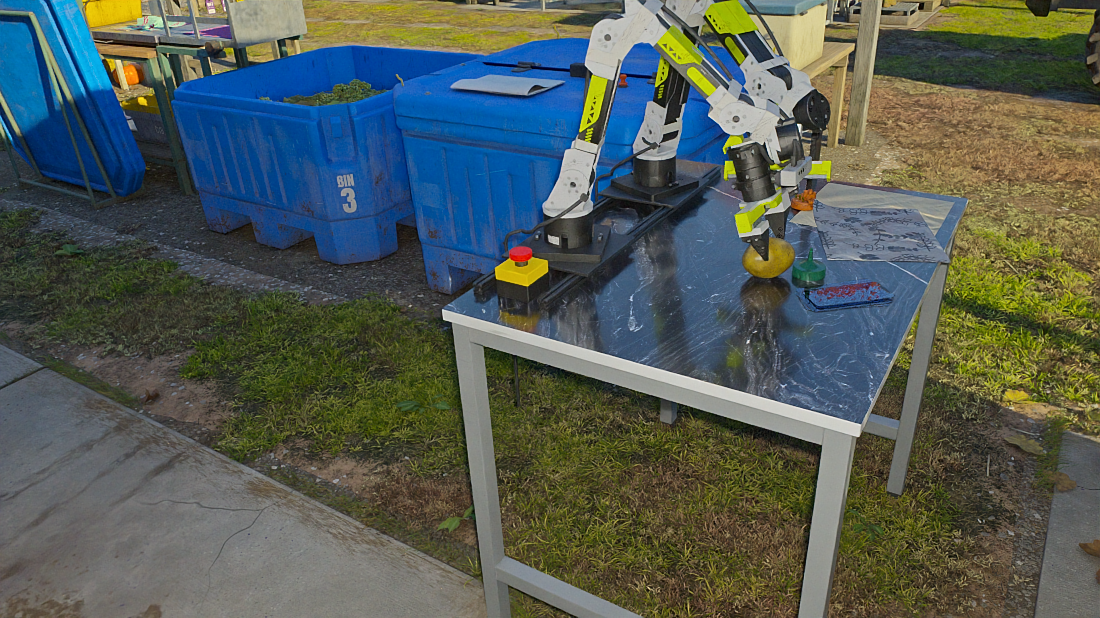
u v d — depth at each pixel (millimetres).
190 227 4074
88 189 4325
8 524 2164
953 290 3060
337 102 3894
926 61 6580
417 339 2933
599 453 2308
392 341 2926
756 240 1344
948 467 2180
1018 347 2676
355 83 4320
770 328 1278
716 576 1879
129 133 4231
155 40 4168
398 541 2040
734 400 1140
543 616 1815
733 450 2268
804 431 1110
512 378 2672
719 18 1468
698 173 1950
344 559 1994
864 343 1224
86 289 3454
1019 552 1912
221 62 8173
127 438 2490
